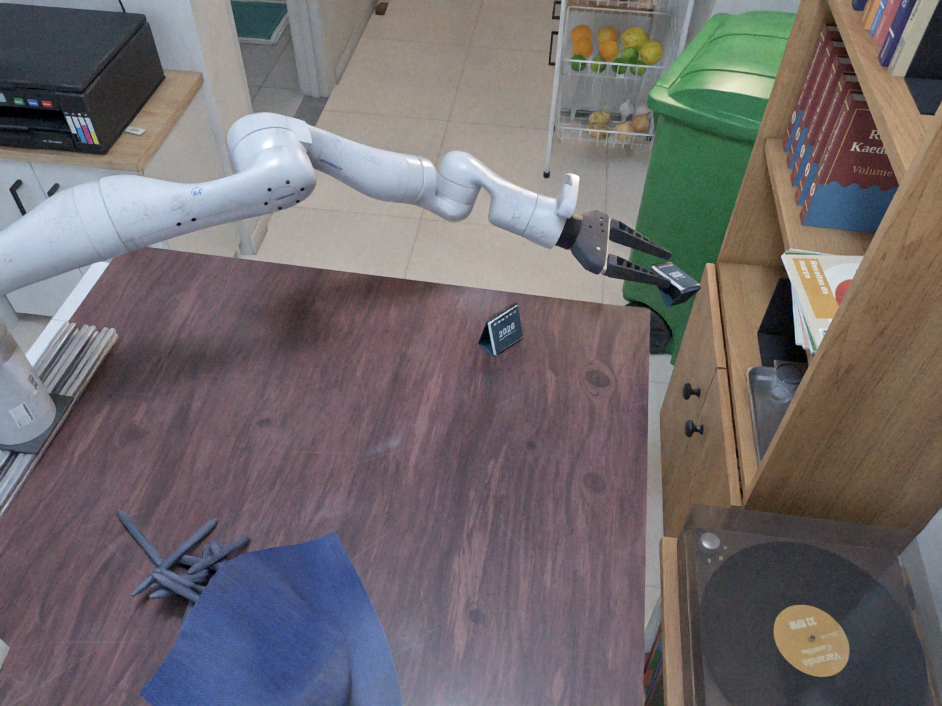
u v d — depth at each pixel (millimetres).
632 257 2054
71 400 1164
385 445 1151
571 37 2665
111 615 973
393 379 1236
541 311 1344
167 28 1975
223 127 2188
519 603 993
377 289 1373
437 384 1231
